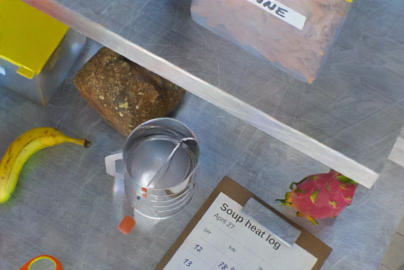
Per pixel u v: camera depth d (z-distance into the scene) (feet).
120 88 4.327
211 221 4.318
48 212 4.299
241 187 4.409
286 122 2.774
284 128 2.779
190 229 4.295
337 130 2.773
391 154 4.481
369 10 2.980
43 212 4.297
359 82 2.855
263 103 2.798
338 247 4.318
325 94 2.827
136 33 2.880
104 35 2.915
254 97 2.805
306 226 4.355
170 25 2.902
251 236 4.298
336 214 4.236
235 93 2.807
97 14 2.902
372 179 2.750
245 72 2.843
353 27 2.946
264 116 2.787
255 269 4.227
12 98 4.556
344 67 2.876
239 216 4.339
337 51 2.901
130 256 4.229
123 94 4.334
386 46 2.922
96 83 4.374
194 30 2.900
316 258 4.271
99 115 4.546
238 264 4.232
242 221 4.329
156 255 4.240
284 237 4.274
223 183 4.412
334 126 2.779
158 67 2.899
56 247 4.224
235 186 4.409
